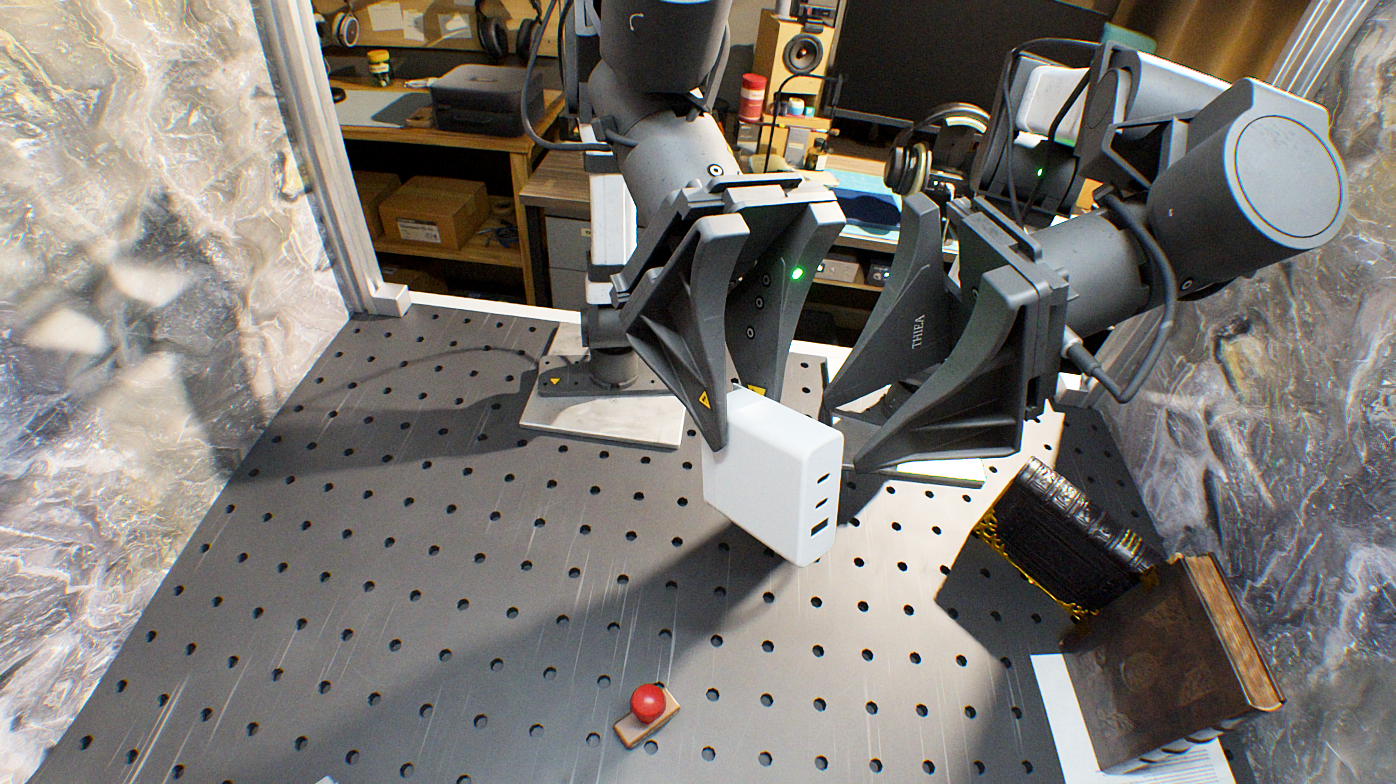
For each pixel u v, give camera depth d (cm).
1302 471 50.0
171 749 40.4
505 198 182.2
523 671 51.2
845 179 139.1
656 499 66.7
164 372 49.9
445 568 57.4
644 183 27.7
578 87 54.2
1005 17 119.7
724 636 55.9
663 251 28.9
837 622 58.1
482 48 153.8
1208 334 65.6
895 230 122.6
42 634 37.5
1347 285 46.7
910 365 32.0
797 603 59.3
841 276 127.6
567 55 51.3
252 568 53.8
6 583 34.7
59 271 37.3
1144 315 73.3
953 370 24.4
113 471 44.5
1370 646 39.8
